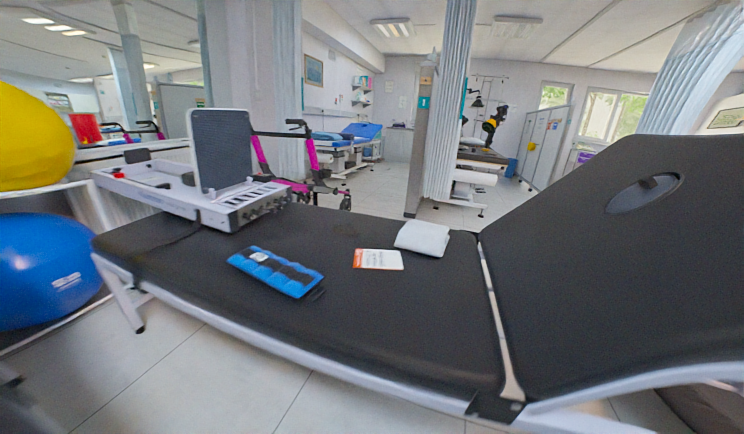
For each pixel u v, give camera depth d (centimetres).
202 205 79.2
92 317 94.7
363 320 49.3
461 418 72.1
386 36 368.1
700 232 30.4
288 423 68.5
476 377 38.2
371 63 451.3
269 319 48.7
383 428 69.2
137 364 78.6
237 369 83.8
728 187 32.1
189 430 62.1
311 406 74.3
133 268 62.3
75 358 76.3
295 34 190.1
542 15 241.7
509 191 374.0
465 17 154.7
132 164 117.4
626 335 28.7
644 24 218.9
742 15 162.8
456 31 160.5
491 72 456.3
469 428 69.0
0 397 29.6
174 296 59.8
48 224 81.3
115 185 95.3
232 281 57.9
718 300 24.0
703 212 32.1
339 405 75.4
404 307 53.6
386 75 533.7
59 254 79.7
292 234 84.3
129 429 59.4
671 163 43.5
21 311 72.2
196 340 93.1
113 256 65.5
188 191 91.9
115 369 75.1
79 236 89.5
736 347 21.7
